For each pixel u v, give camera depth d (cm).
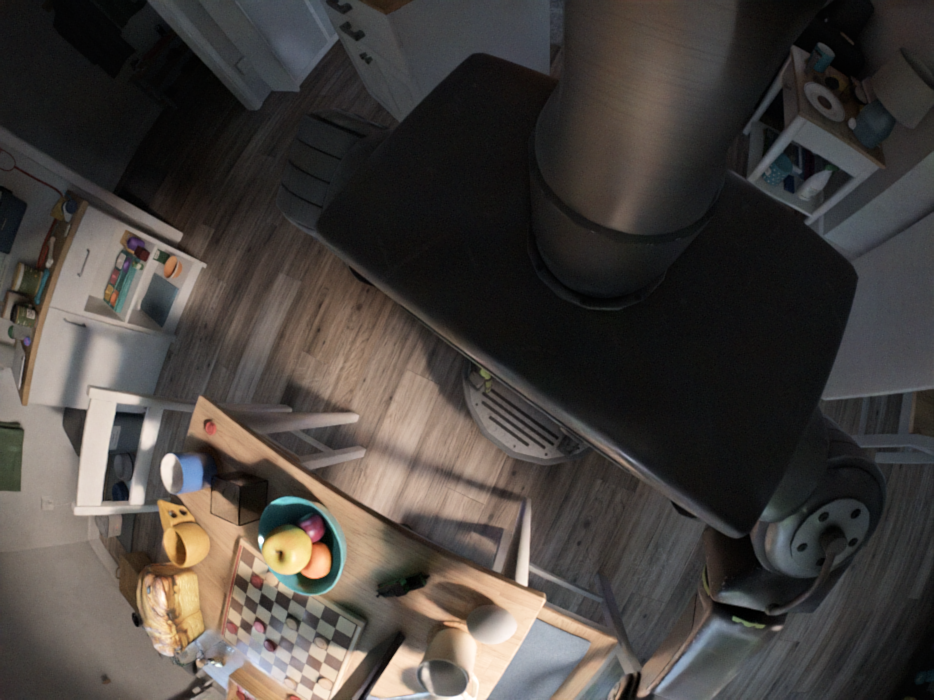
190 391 151.8
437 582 51.8
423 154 18.5
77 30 103.4
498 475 125.1
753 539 17.0
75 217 86.6
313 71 185.6
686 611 25.0
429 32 91.4
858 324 96.8
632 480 116.8
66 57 110.6
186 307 162.1
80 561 118.4
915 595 72.3
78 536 130.1
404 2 77.9
